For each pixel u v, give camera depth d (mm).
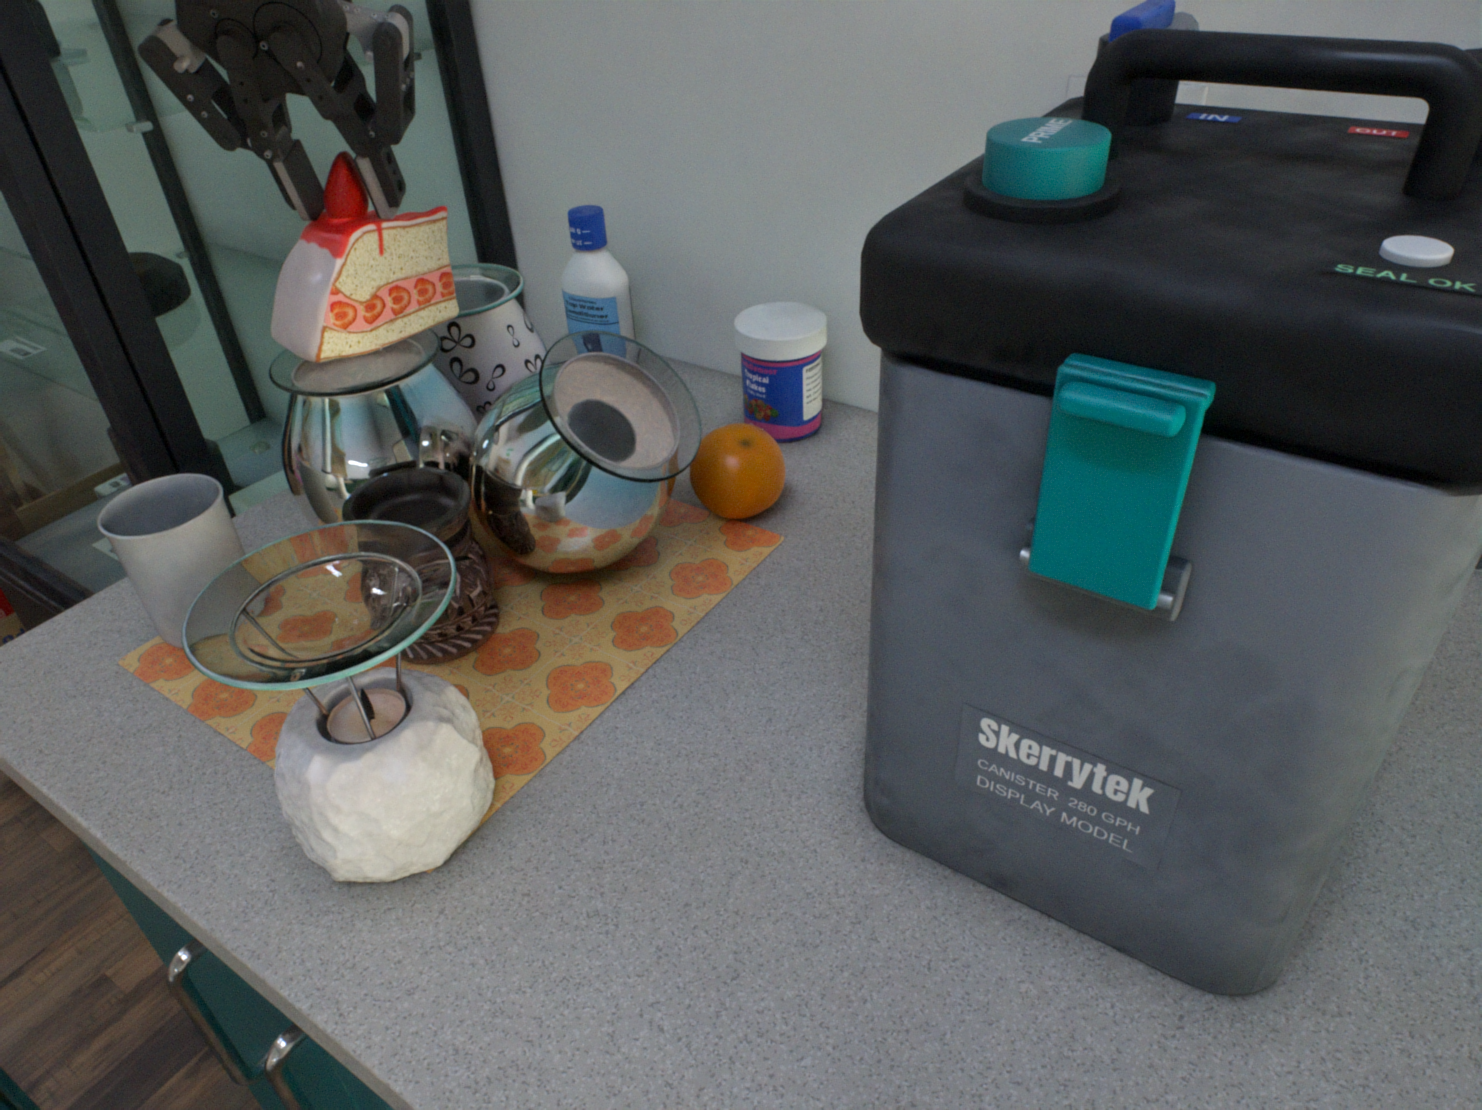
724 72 798
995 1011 443
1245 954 420
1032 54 663
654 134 867
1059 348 324
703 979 462
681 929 483
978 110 701
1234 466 313
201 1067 1369
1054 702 404
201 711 619
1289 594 324
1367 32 559
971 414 357
